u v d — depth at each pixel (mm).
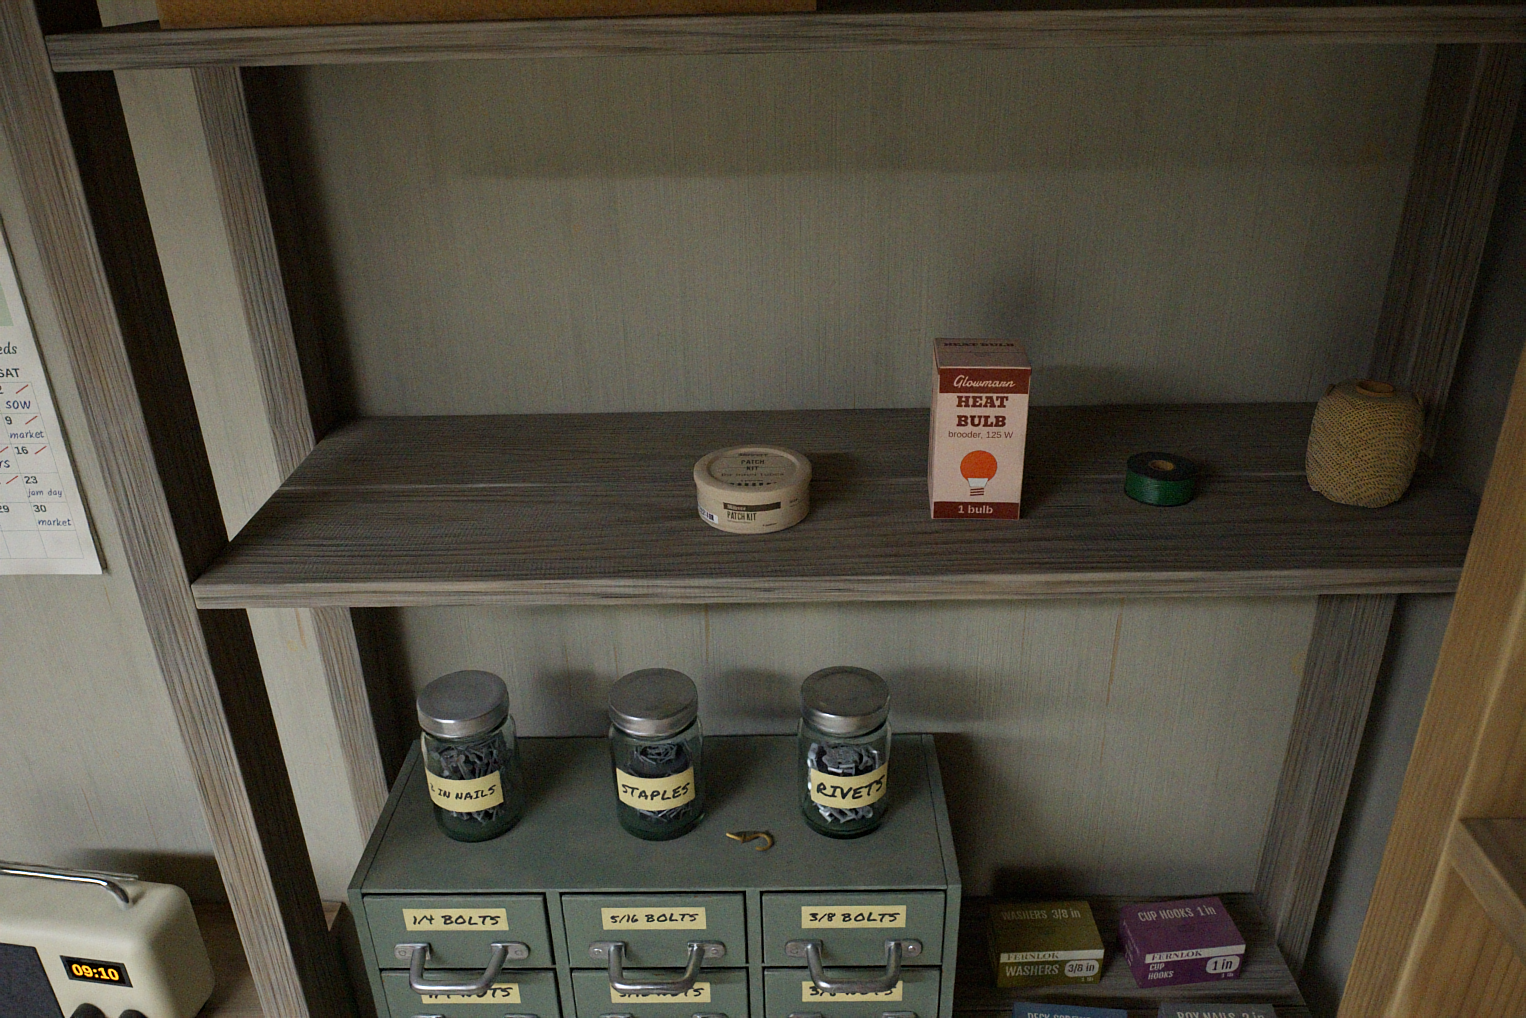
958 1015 1140
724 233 965
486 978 937
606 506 860
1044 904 1202
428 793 1056
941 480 816
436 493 886
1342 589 760
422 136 933
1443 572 754
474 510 858
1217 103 916
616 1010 1003
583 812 1030
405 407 1035
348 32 615
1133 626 1129
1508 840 443
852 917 952
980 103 918
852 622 1130
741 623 1131
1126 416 998
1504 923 423
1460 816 455
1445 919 479
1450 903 476
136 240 707
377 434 995
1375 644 1056
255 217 894
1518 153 915
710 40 616
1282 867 1197
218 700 806
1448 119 877
